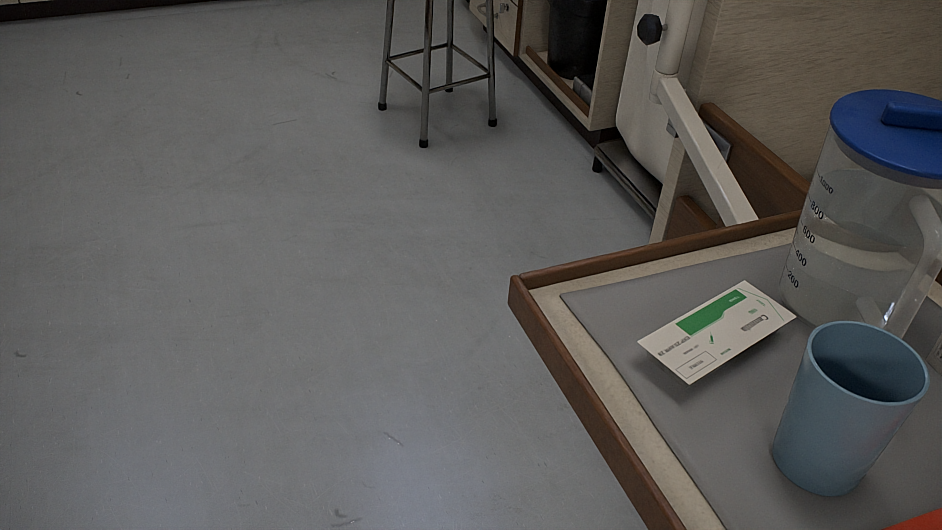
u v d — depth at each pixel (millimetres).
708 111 1117
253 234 2105
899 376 530
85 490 1512
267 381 1734
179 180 2267
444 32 3075
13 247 2017
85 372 1726
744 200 880
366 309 1916
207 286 1947
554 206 2268
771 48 1124
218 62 2801
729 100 1155
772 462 572
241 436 1623
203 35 2950
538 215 2232
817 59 1170
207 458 1579
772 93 1179
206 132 2461
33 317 1840
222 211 2171
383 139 2484
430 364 1795
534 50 2758
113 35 2913
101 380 1712
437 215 2208
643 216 2254
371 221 2172
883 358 538
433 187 2306
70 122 2463
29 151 2336
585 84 2477
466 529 1492
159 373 1735
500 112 2644
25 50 2793
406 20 3138
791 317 652
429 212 2216
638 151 2292
